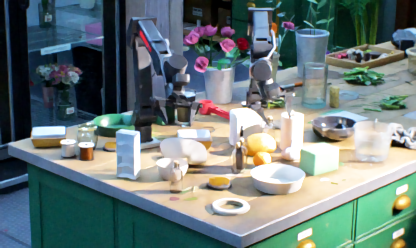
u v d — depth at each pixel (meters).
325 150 3.158
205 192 3.006
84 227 3.288
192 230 2.896
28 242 4.768
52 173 3.345
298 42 4.293
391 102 3.891
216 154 3.344
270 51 3.232
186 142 3.136
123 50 5.712
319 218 3.003
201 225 2.803
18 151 3.392
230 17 8.450
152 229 3.028
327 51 6.641
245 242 2.718
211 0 9.106
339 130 3.433
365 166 3.245
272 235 2.840
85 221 3.276
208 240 2.856
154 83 6.023
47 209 3.421
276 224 2.805
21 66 5.206
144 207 2.969
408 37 4.856
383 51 4.767
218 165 3.239
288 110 3.272
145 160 3.278
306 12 7.782
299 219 2.883
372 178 3.139
